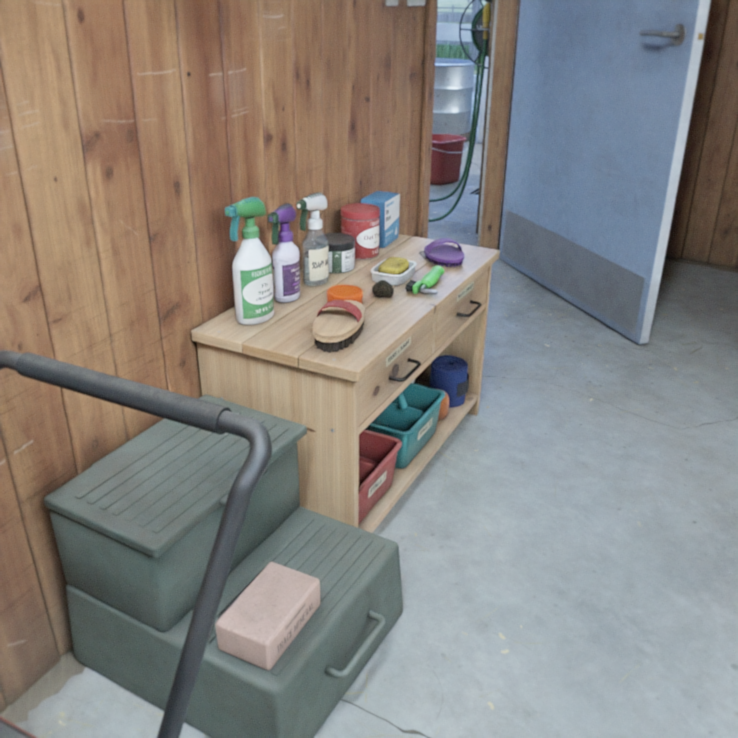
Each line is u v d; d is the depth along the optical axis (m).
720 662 1.433
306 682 1.207
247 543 1.390
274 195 1.728
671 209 2.512
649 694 1.367
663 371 2.564
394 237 2.118
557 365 2.594
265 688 1.142
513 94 3.247
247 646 1.159
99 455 1.392
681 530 1.798
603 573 1.662
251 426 0.827
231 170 1.565
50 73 1.111
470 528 1.800
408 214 2.445
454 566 1.679
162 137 1.360
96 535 1.206
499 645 1.474
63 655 1.422
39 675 1.366
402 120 2.251
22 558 1.272
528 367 2.577
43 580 1.328
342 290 1.689
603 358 2.649
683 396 2.405
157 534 1.157
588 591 1.611
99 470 1.308
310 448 1.549
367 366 1.426
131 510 1.209
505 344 2.743
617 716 1.324
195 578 1.265
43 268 1.183
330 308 1.563
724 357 2.671
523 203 3.312
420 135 2.395
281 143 1.706
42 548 1.309
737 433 2.203
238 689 1.173
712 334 2.853
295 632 1.222
